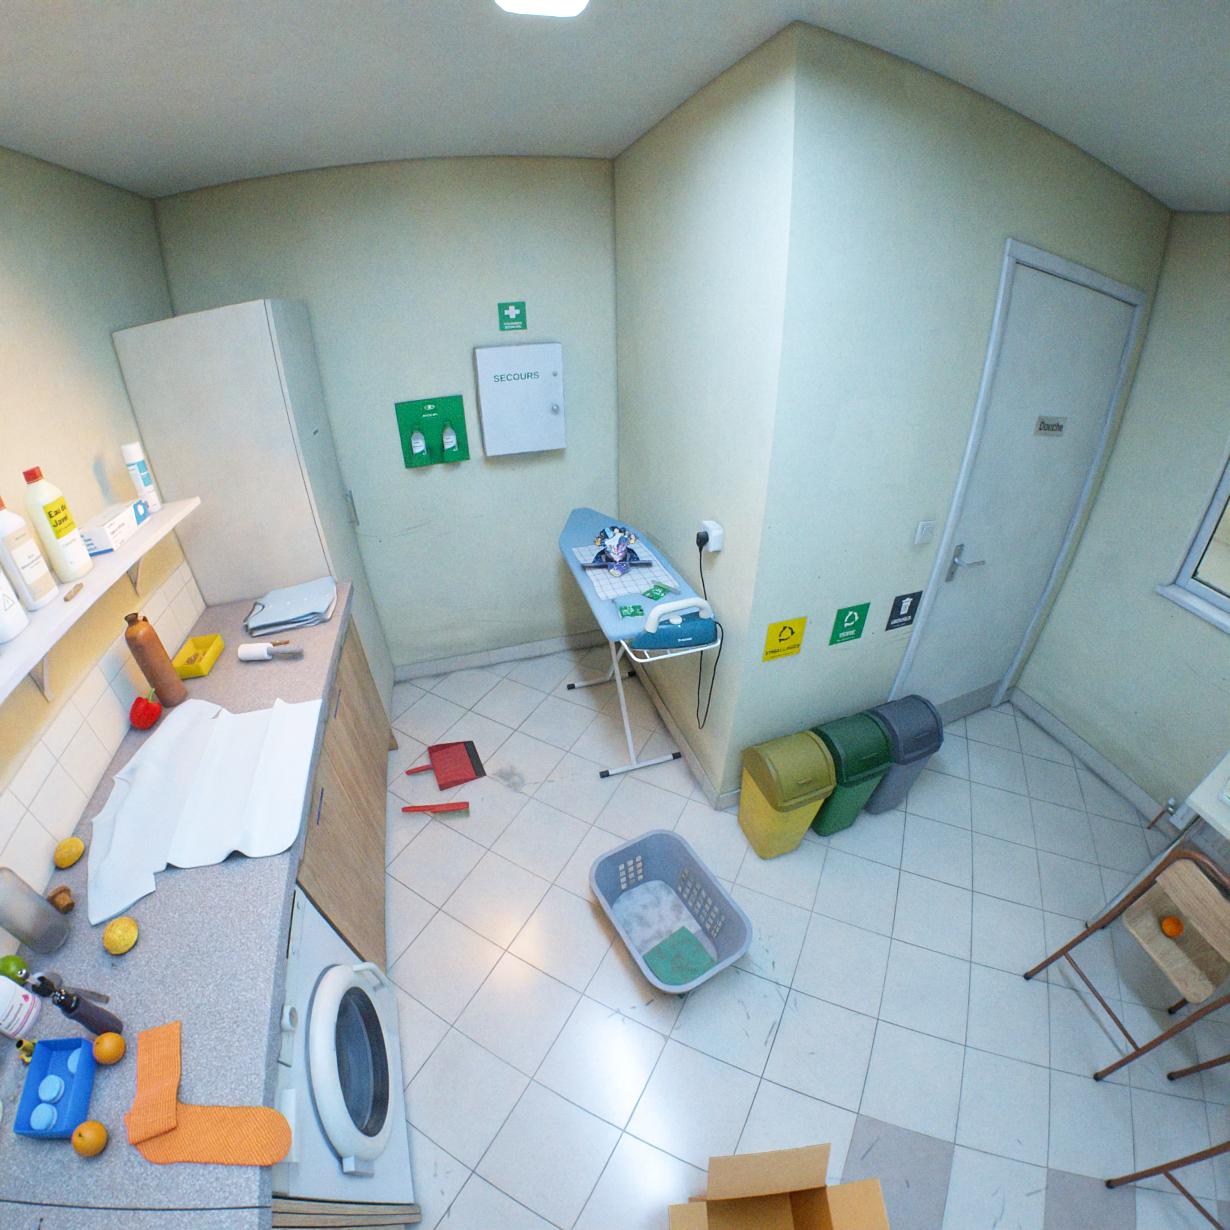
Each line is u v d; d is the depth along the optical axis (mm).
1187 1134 745
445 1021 1332
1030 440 1541
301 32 671
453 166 1647
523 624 2839
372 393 2015
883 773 1697
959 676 2160
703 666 1936
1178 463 1472
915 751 1741
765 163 981
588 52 917
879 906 1613
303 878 994
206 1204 385
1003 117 920
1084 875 1566
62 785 864
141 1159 408
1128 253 1244
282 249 1611
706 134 1157
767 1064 1210
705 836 1930
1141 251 1253
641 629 1625
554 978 1467
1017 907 1517
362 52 799
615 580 1896
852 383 1227
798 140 876
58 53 463
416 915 1638
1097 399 1553
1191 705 1534
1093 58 589
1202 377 1300
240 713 1238
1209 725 1460
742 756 1785
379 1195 753
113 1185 367
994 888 1600
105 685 1092
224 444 1496
